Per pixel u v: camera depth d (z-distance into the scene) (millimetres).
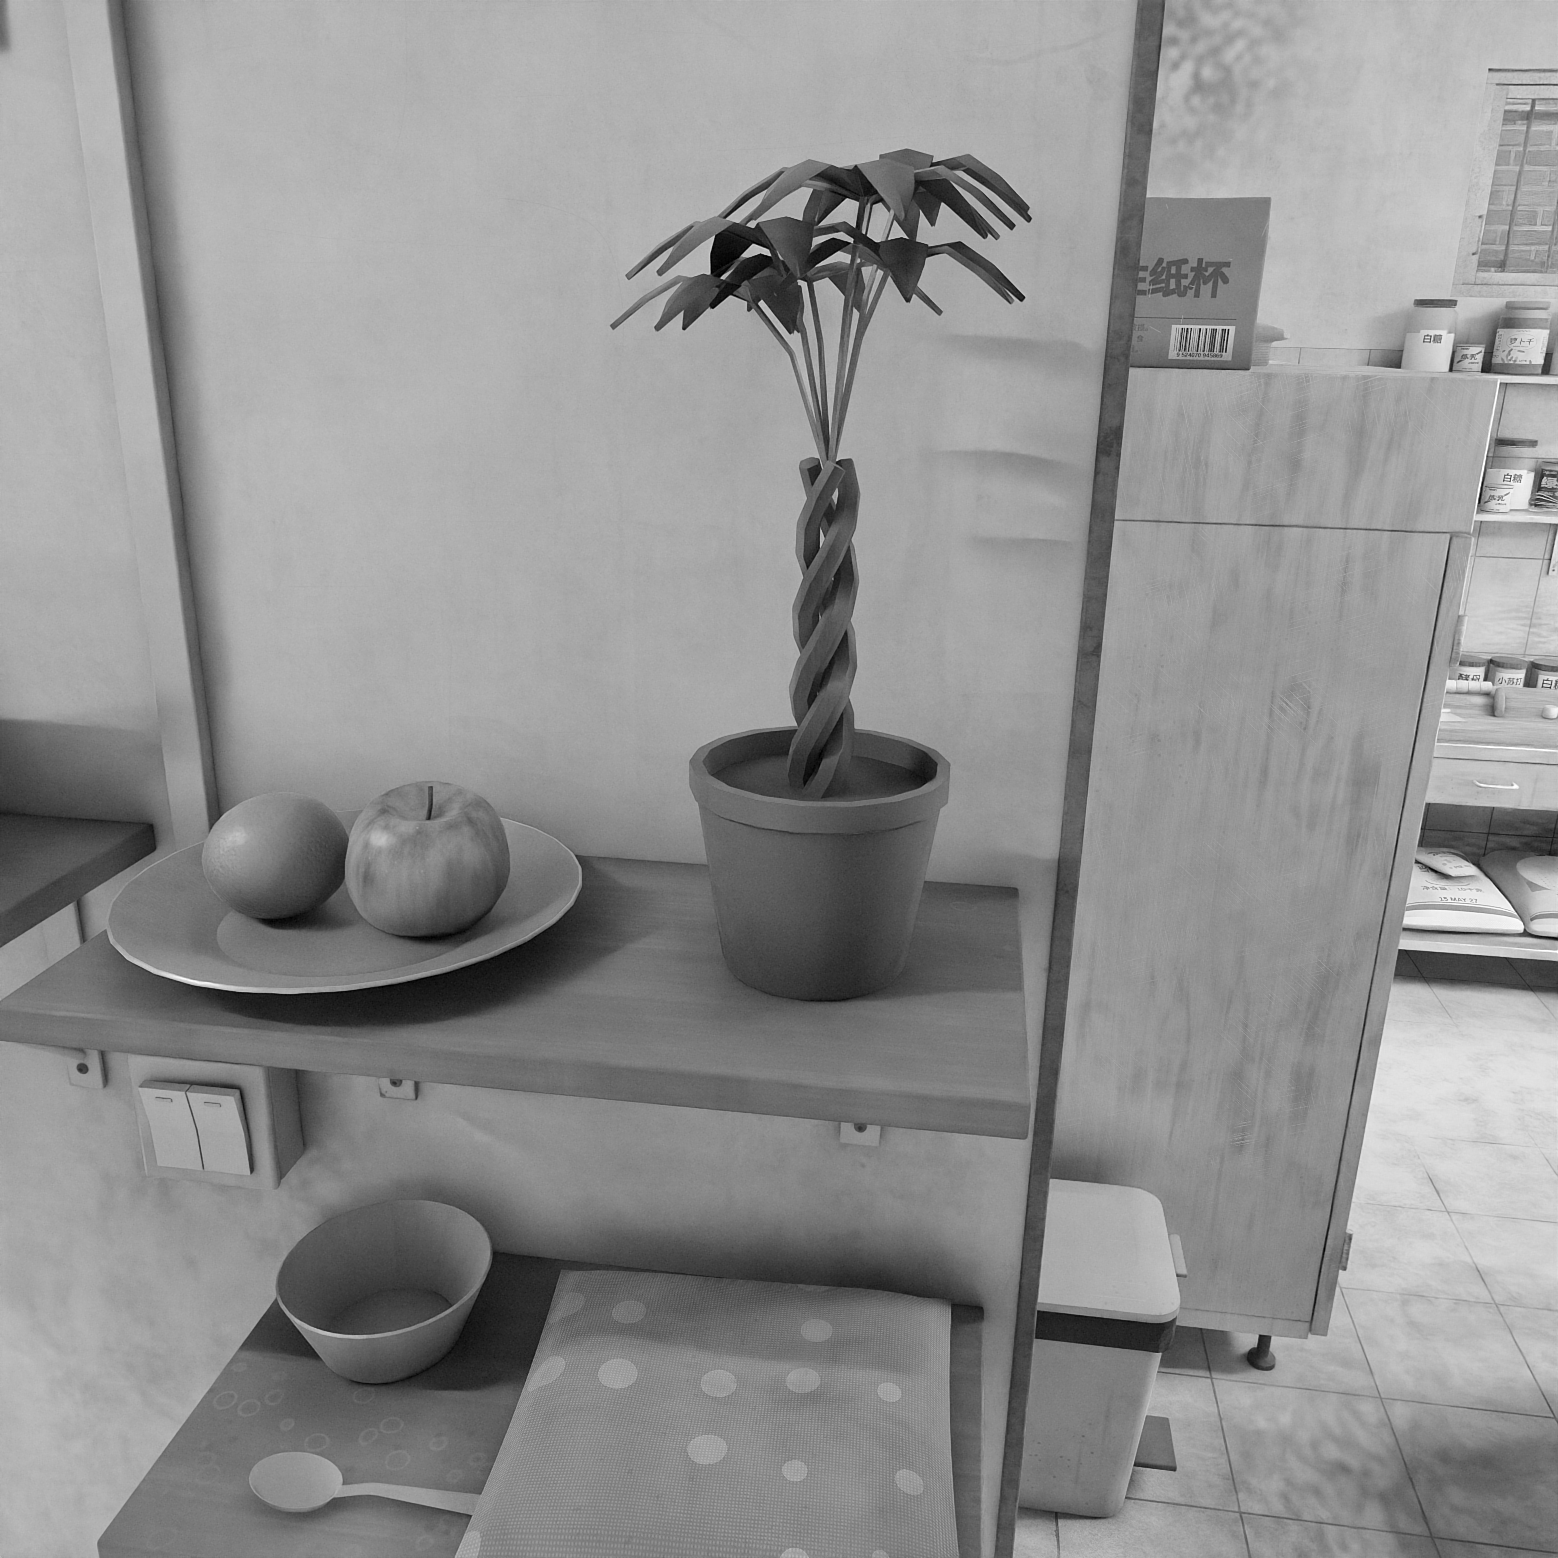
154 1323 928
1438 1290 2726
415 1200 828
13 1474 994
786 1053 563
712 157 645
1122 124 616
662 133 644
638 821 759
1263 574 2032
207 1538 657
